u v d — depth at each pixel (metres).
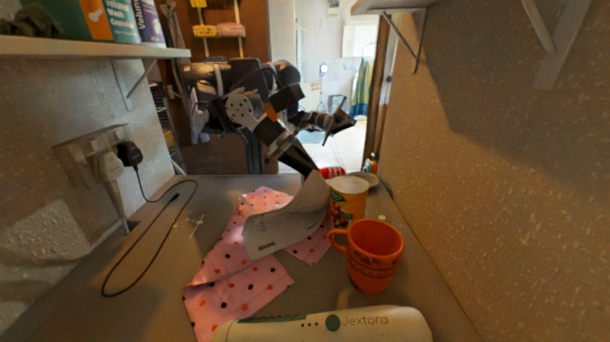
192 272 0.391
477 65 0.298
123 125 0.485
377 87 2.170
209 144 2.328
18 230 0.331
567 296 0.198
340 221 0.452
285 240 0.448
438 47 0.383
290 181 0.671
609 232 0.171
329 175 0.576
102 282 0.378
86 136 0.419
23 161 0.338
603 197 0.174
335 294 0.348
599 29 0.175
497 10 0.267
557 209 0.205
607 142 0.171
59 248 0.386
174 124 2.203
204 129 0.552
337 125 0.679
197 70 0.700
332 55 4.537
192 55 1.962
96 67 0.459
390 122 0.595
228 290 0.356
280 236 0.458
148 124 0.612
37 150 0.356
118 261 0.413
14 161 0.327
